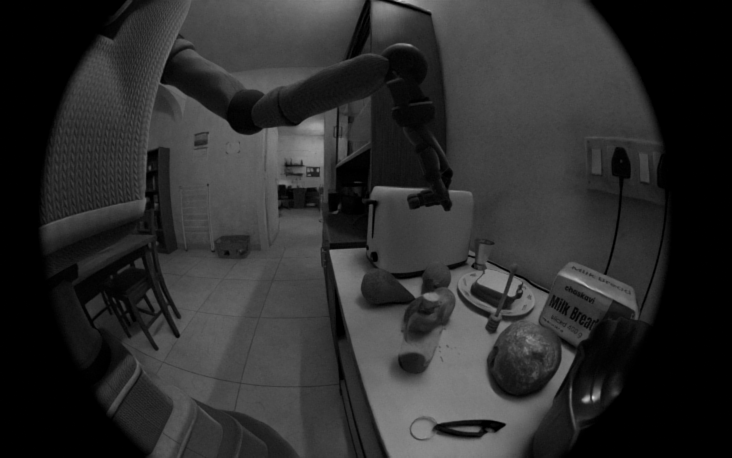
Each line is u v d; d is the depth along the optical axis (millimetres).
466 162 543
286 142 6626
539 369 78
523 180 339
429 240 371
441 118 598
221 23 909
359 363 176
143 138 125
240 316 1175
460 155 568
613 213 107
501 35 257
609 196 115
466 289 302
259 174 2391
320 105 248
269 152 2667
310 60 2052
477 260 398
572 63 107
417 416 102
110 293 400
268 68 2086
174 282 1363
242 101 247
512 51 253
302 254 2545
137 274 652
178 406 115
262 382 672
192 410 132
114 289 416
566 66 127
